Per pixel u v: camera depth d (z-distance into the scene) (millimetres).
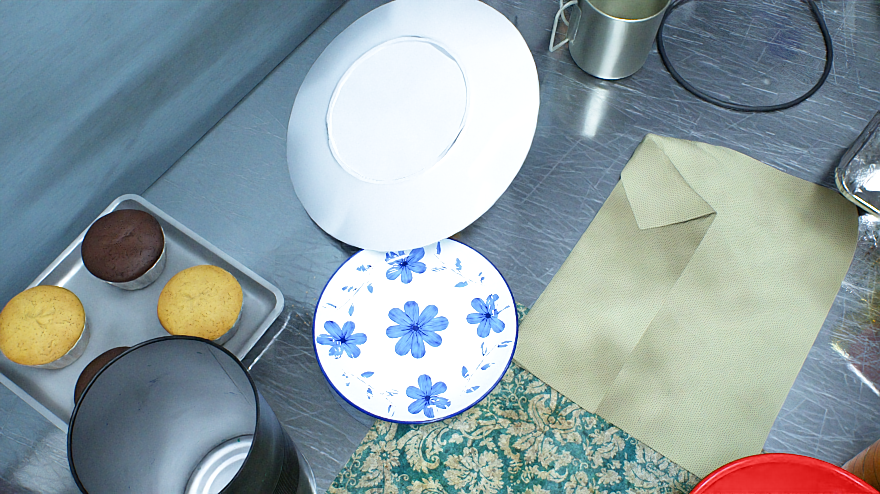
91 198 823
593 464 623
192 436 584
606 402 644
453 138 660
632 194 731
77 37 693
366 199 682
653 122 773
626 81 794
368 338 661
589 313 674
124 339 664
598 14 720
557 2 839
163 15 765
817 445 636
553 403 644
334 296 673
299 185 725
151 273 665
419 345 656
